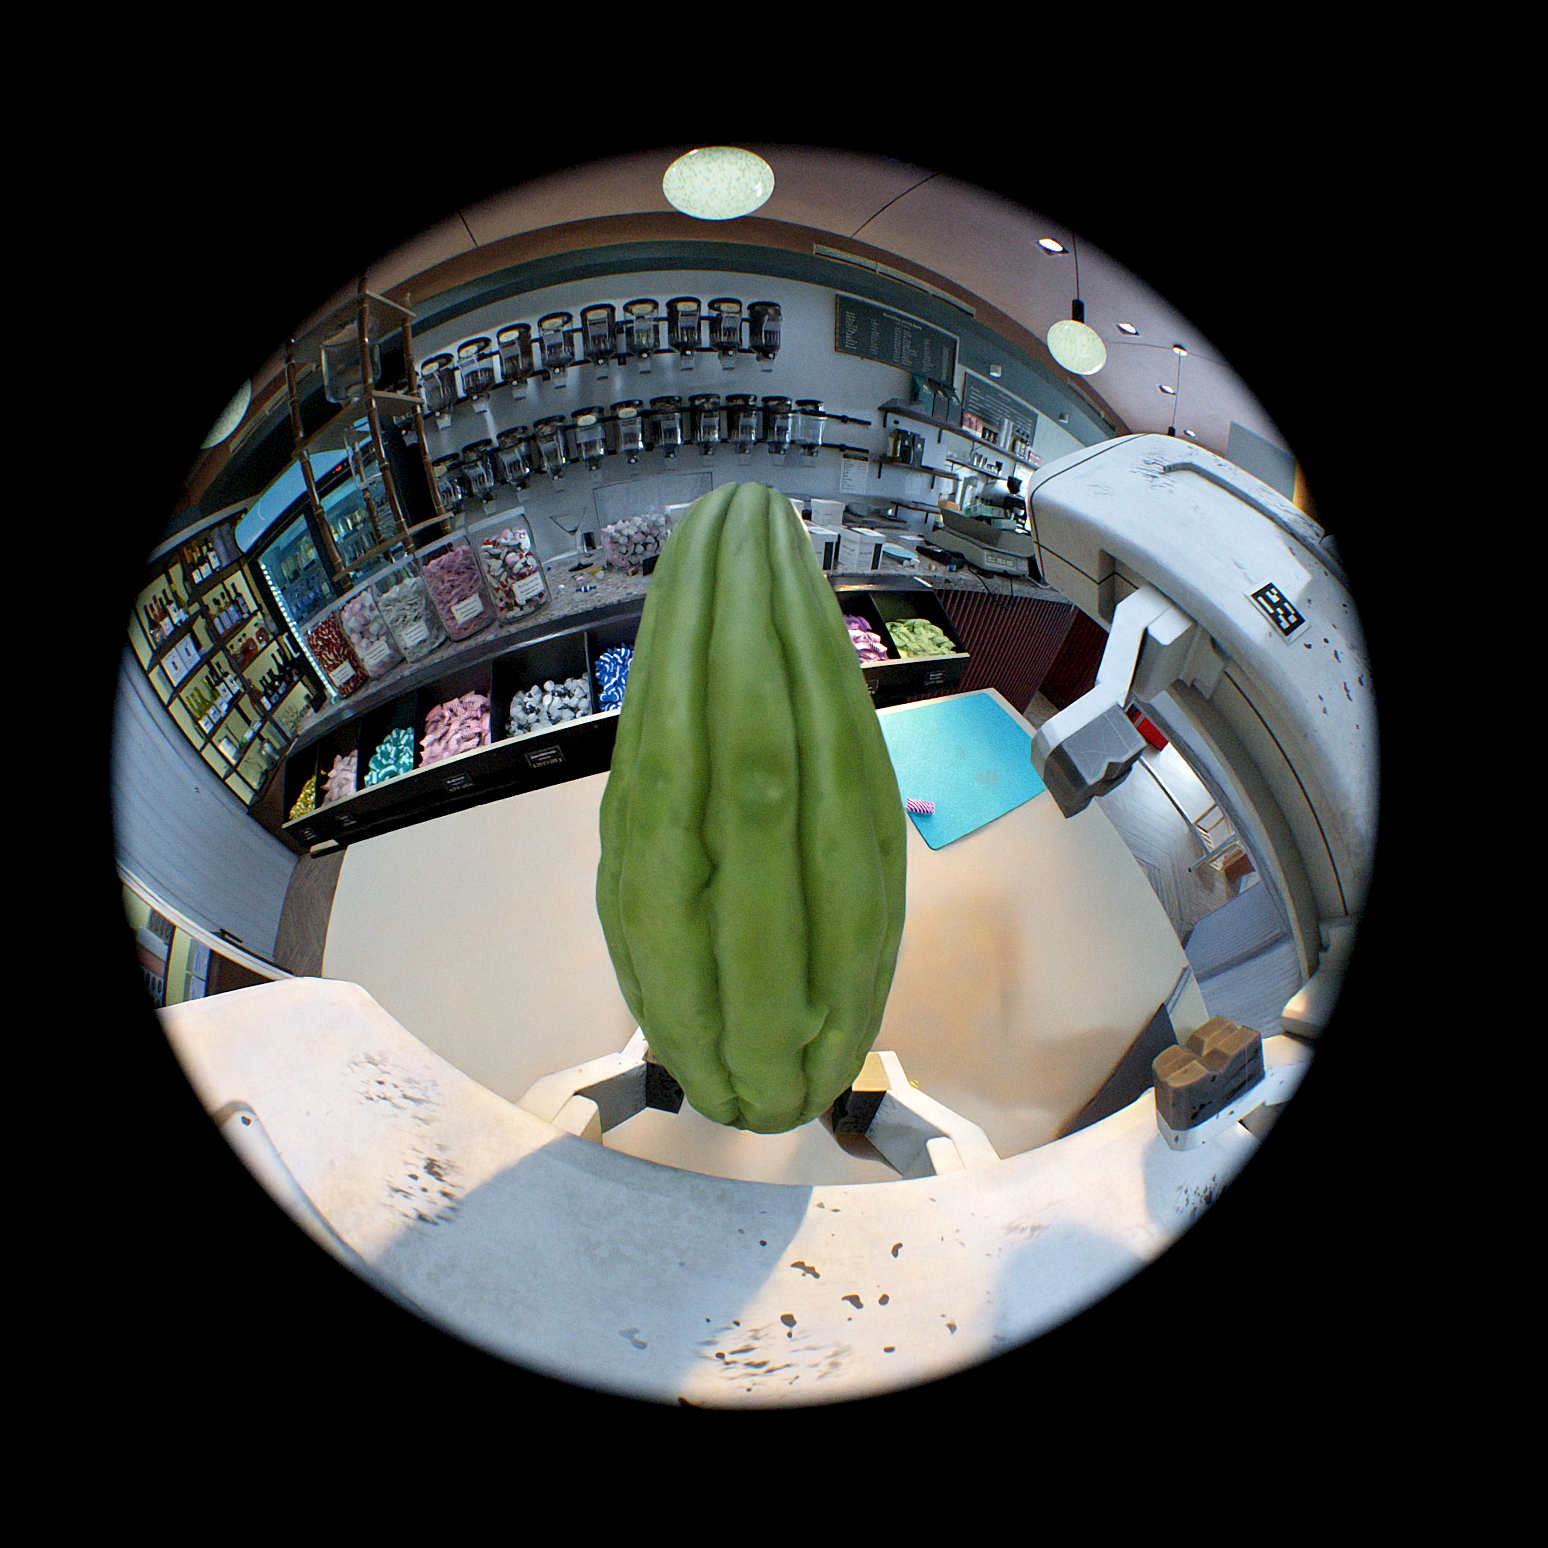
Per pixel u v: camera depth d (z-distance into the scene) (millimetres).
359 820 499
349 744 522
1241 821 308
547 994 318
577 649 633
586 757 610
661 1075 59
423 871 404
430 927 349
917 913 381
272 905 760
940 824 458
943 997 311
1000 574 949
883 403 1317
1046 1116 180
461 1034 264
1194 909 837
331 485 526
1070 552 52
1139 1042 177
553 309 500
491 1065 248
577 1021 302
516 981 322
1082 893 364
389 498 408
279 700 927
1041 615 1070
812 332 908
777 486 1721
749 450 1364
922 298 560
